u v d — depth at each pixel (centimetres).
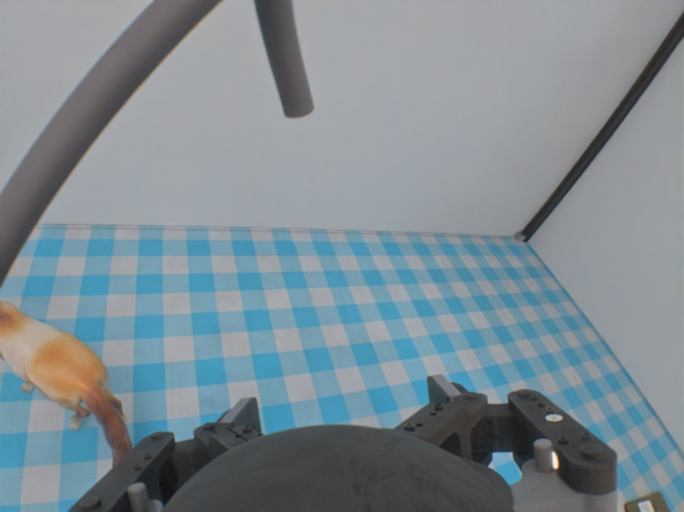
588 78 58.4
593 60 55.7
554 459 8.8
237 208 58.7
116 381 38.8
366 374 49.5
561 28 49.9
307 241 64.4
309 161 56.1
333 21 41.9
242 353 46.1
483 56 50.6
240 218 60.4
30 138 40.6
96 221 52.3
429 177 65.8
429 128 57.8
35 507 28.3
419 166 63.2
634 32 53.2
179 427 37.7
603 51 54.8
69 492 30.2
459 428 11.1
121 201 51.3
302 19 40.8
